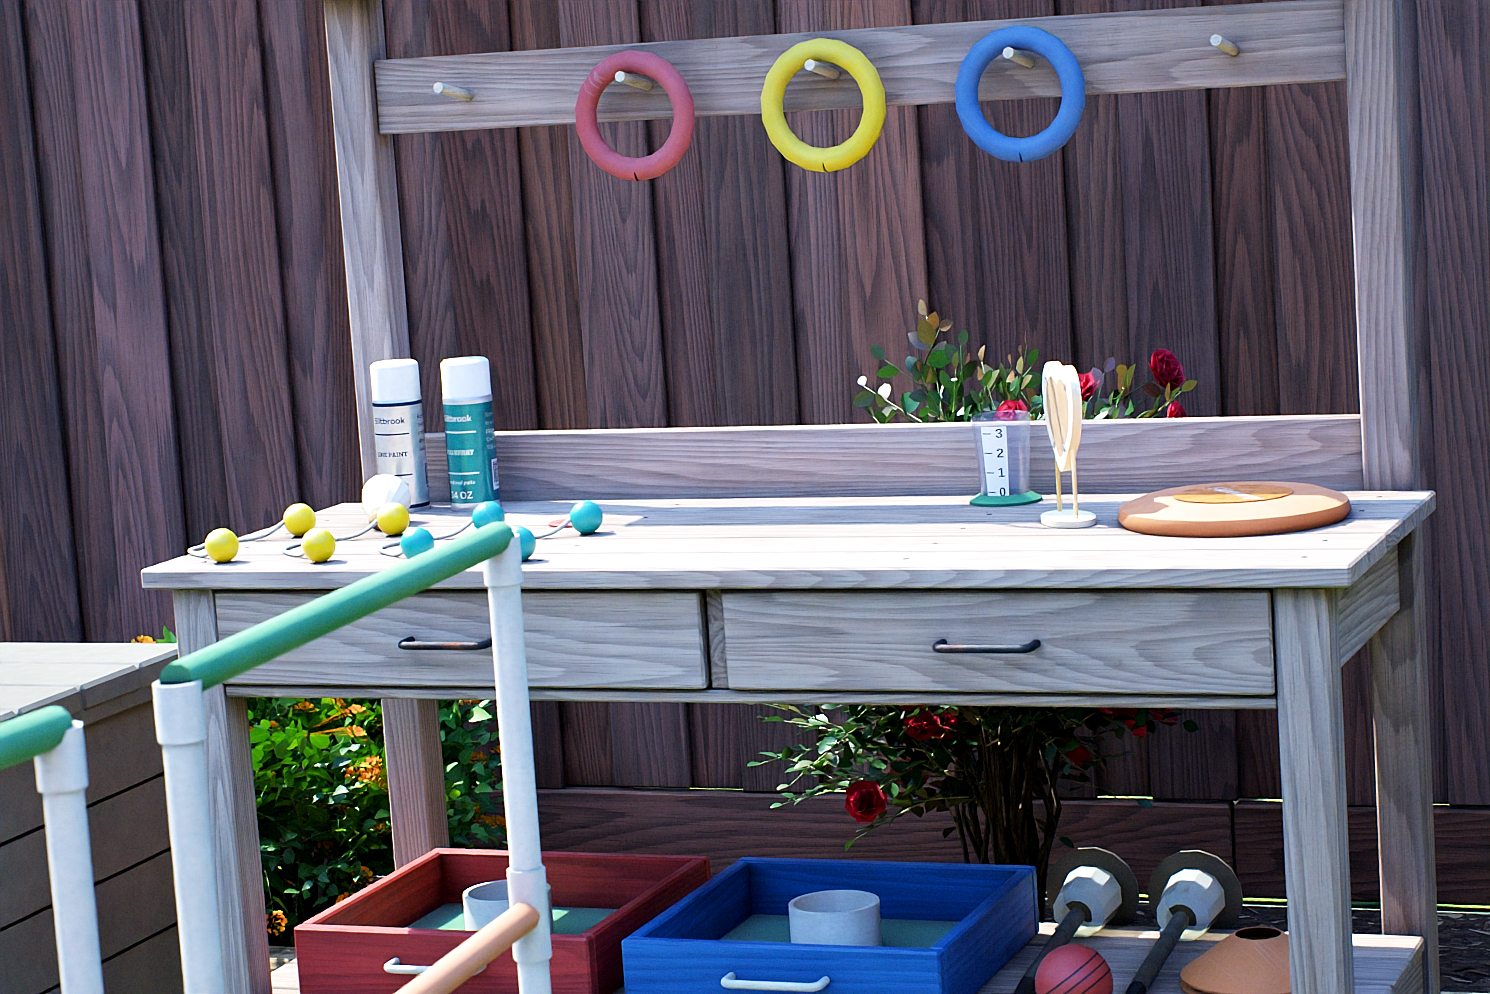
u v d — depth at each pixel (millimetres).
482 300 5698
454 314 5721
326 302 5826
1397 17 4108
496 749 5479
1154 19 4204
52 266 6012
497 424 5723
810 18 5433
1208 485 4109
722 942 4088
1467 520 5159
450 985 2742
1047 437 4337
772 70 4329
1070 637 3799
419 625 4093
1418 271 5145
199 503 5976
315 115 5760
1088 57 4242
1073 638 3797
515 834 2926
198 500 5976
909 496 4417
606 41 5545
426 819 4731
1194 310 5264
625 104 4476
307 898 5380
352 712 5433
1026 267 5350
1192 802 5392
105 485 6044
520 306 5675
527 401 5697
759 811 5651
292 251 5834
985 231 5365
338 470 5869
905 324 5436
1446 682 5208
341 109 4610
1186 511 3929
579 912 4553
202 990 2343
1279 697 3727
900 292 5431
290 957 5124
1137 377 5313
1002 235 5356
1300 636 3708
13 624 6138
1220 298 5262
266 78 5800
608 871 4556
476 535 2836
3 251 6022
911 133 5383
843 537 4094
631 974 4131
